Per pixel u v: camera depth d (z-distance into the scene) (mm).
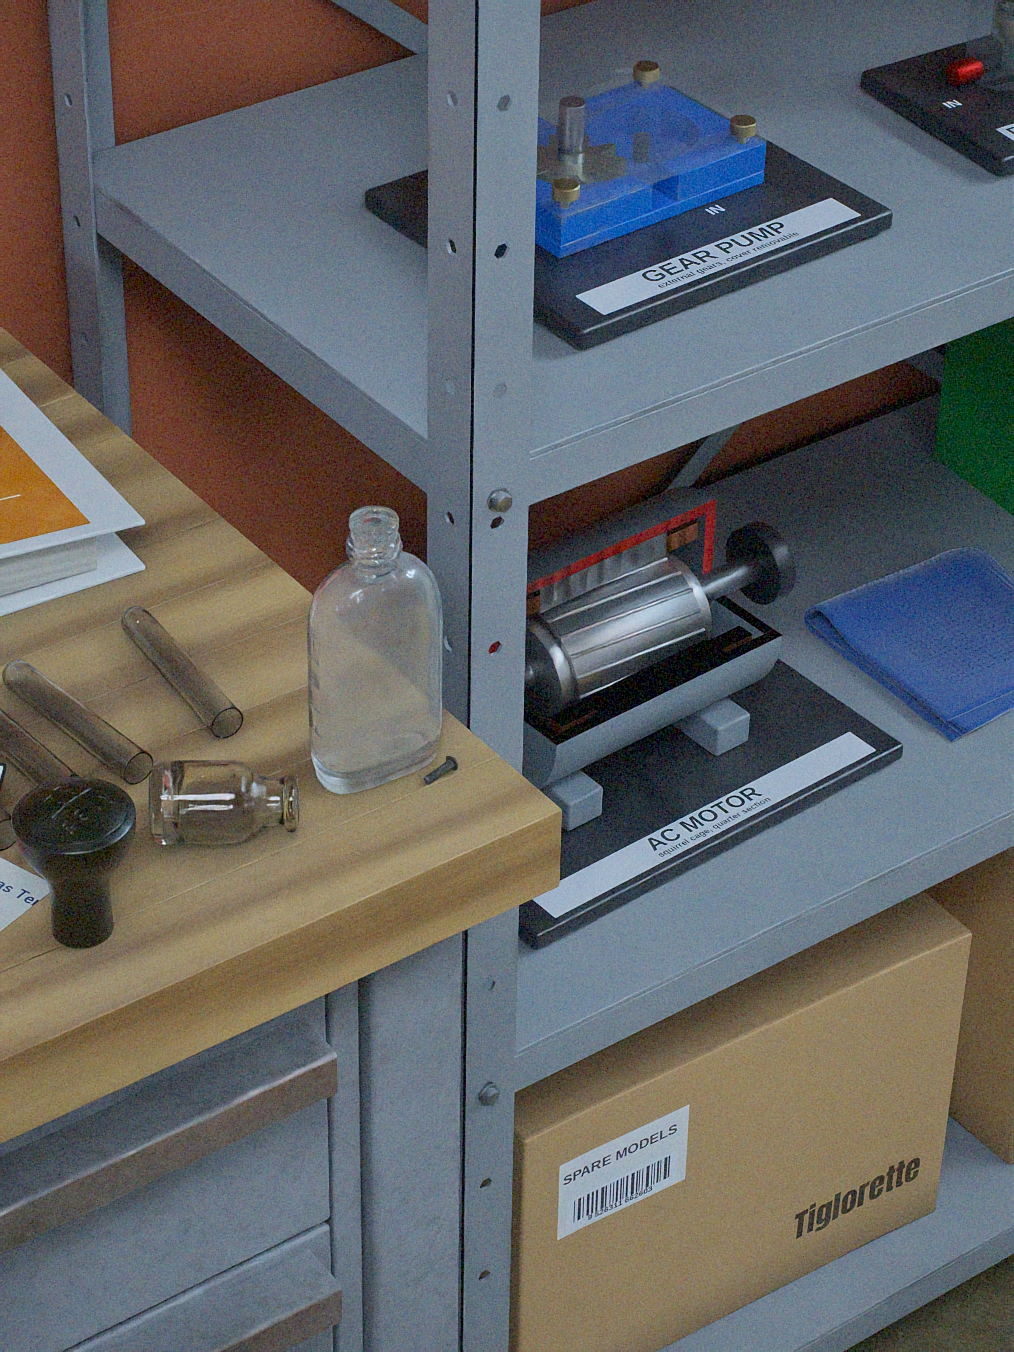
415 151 1885
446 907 1427
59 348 1964
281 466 2120
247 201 1834
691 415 1691
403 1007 1492
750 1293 2248
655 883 1979
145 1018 1347
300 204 1832
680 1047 2081
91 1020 1329
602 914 1960
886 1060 2195
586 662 1981
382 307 1744
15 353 1739
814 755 2069
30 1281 1438
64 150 1859
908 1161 2275
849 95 1950
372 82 1954
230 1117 1419
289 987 1391
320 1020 1467
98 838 1321
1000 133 1882
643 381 1688
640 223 1783
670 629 2015
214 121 1911
